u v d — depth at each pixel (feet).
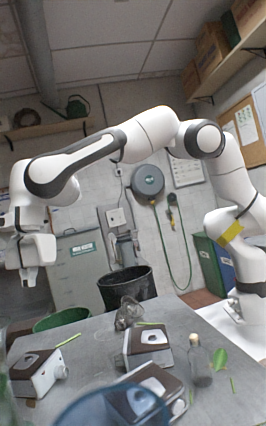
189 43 8.257
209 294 9.462
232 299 2.870
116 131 1.927
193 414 1.252
